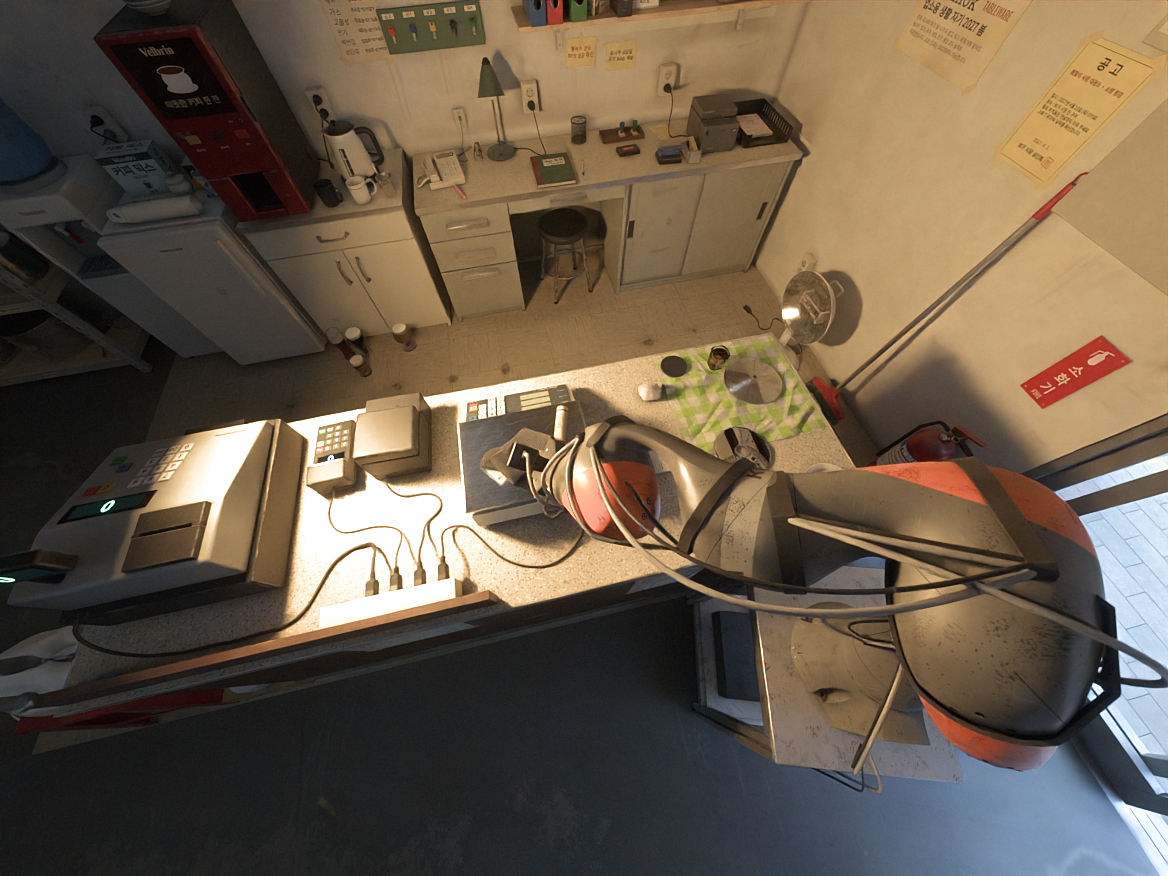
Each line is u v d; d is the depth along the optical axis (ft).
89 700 2.601
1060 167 3.872
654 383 3.577
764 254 8.552
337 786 4.674
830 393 6.618
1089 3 3.497
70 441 7.074
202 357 7.972
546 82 6.432
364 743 4.868
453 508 3.189
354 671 5.244
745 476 1.483
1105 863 4.230
